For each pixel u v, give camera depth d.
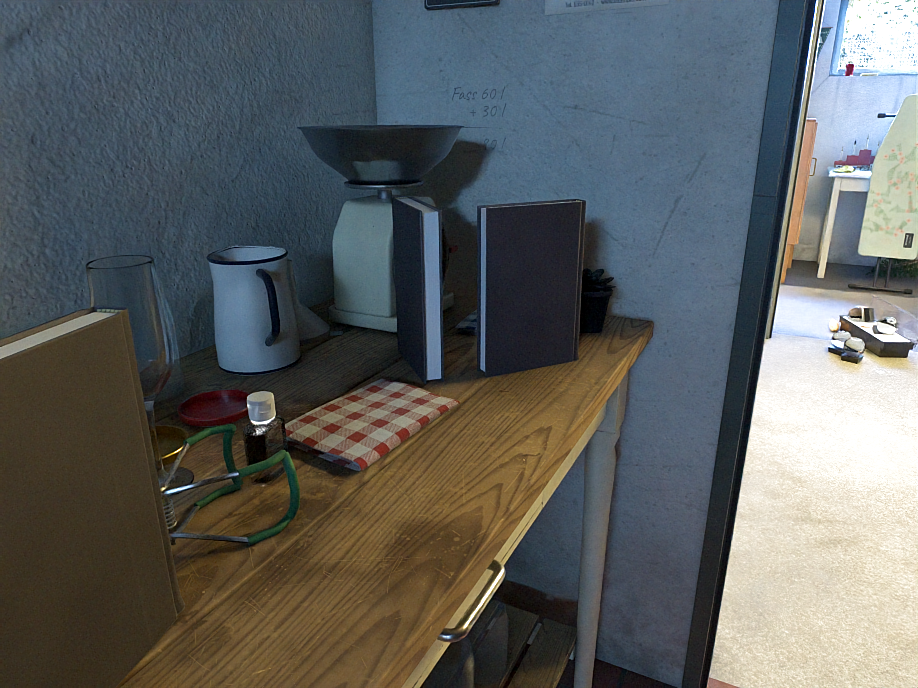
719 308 1.132
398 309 0.924
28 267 0.756
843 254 5.350
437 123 1.267
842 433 2.534
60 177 0.773
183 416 0.728
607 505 1.160
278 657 0.418
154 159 0.883
